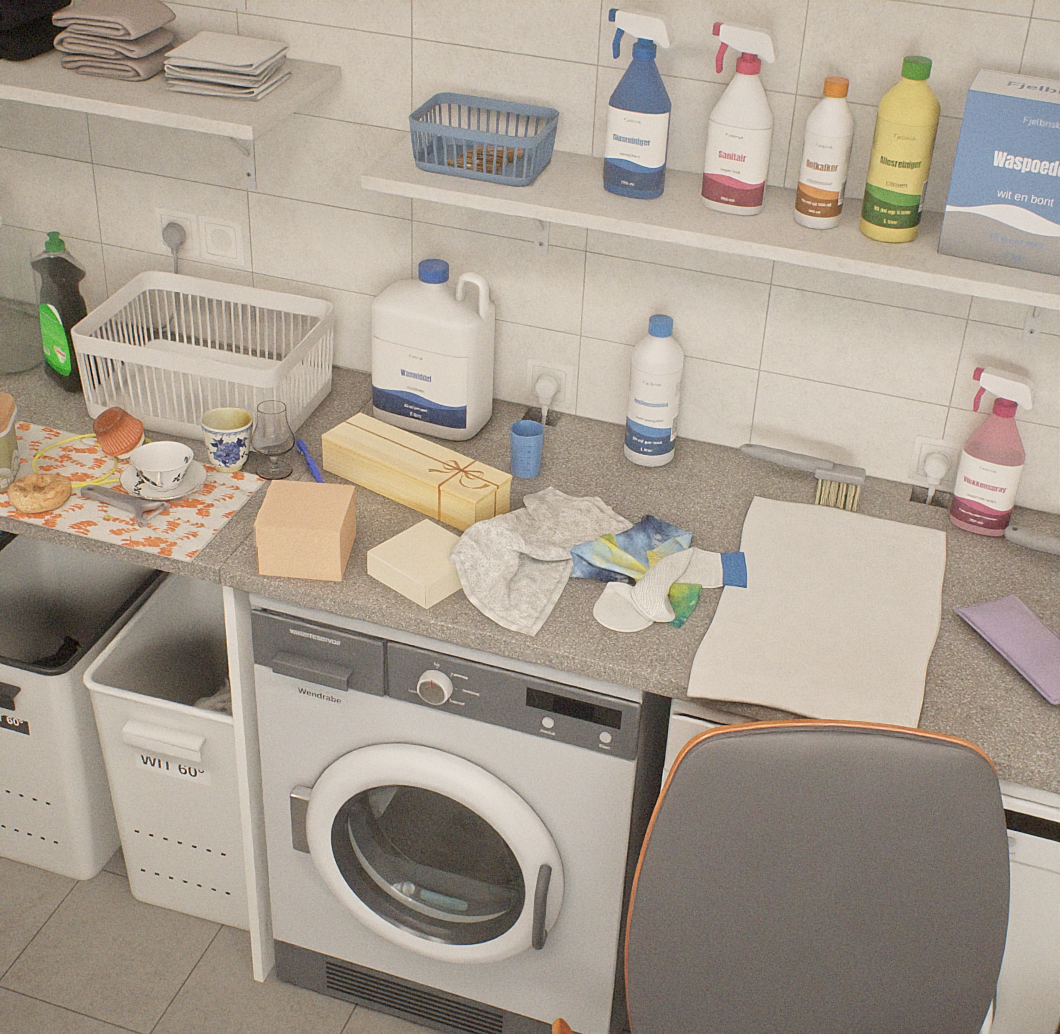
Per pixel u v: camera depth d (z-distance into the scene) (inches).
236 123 89.89
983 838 75.58
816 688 83.13
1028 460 97.29
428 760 92.12
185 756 103.44
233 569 90.23
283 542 88.51
